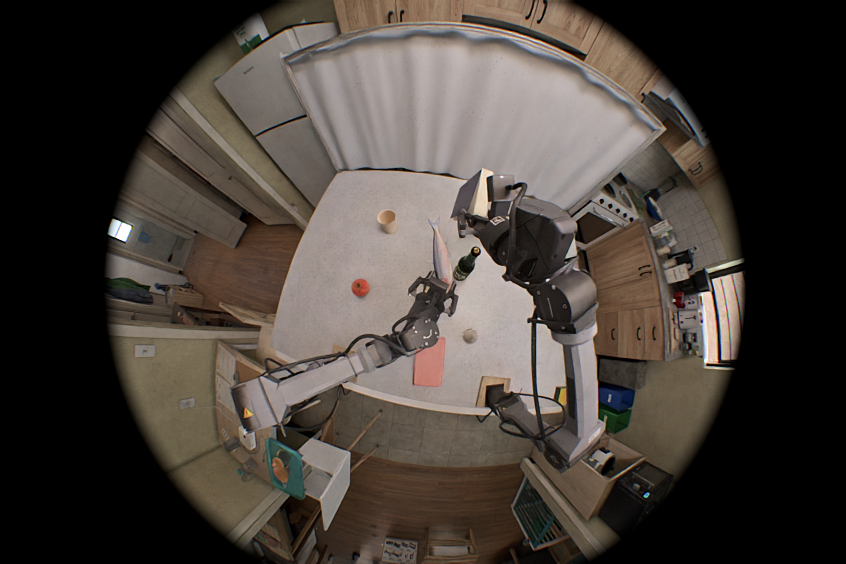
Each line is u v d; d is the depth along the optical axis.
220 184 0.795
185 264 1.614
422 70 0.293
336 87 0.341
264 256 1.571
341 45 0.188
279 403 0.159
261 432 0.499
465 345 0.573
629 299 0.864
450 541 0.609
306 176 0.982
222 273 1.529
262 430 0.504
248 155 0.616
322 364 0.403
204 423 0.367
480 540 0.662
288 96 0.377
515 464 1.013
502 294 0.617
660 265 0.573
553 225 0.118
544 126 0.374
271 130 0.536
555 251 0.129
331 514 0.328
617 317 0.971
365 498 0.906
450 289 0.434
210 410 0.449
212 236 1.197
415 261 0.650
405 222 0.695
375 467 1.036
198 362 0.457
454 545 0.583
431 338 0.285
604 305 1.153
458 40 0.183
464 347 0.571
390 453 1.087
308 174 0.963
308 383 0.199
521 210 0.140
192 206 0.794
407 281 0.631
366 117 0.487
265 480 0.393
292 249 1.581
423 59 0.255
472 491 0.943
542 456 0.892
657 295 0.589
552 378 0.528
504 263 0.214
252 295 1.447
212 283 1.491
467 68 0.269
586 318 0.120
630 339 0.787
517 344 0.569
